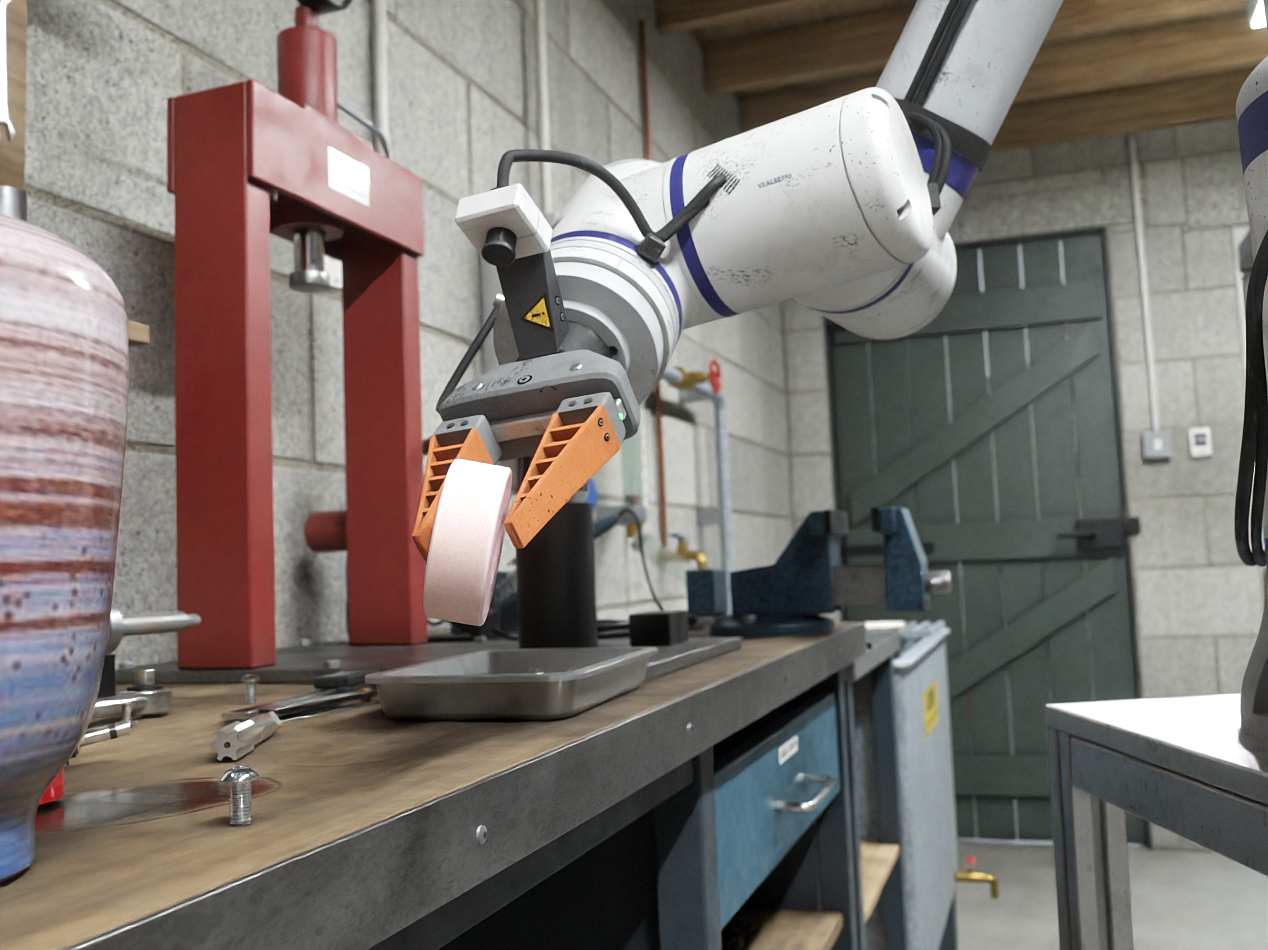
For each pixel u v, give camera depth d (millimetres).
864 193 608
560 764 565
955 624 3962
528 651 860
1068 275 3912
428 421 1719
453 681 669
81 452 342
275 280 1393
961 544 3951
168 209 1221
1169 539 3729
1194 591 3695
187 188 1034
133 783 510
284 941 357
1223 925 2918
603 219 657
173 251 1225
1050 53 3473
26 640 323
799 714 1276
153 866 359
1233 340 3702
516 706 667
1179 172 3788
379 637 1241
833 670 1278
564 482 523
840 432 4136
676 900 884
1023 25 724
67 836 406
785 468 4088
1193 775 646
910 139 663
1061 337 3907
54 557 331
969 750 3920
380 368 1262
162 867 357
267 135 1033
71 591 339
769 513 3800
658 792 805
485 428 578
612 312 615
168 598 1183
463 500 470
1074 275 3905
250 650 980
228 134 1022
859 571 1328
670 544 2779
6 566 317
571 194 2323
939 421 4024
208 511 1003
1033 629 3858
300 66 1150
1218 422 3702
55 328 332
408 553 1236
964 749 3925
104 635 365
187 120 1039
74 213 1099
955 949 2754
